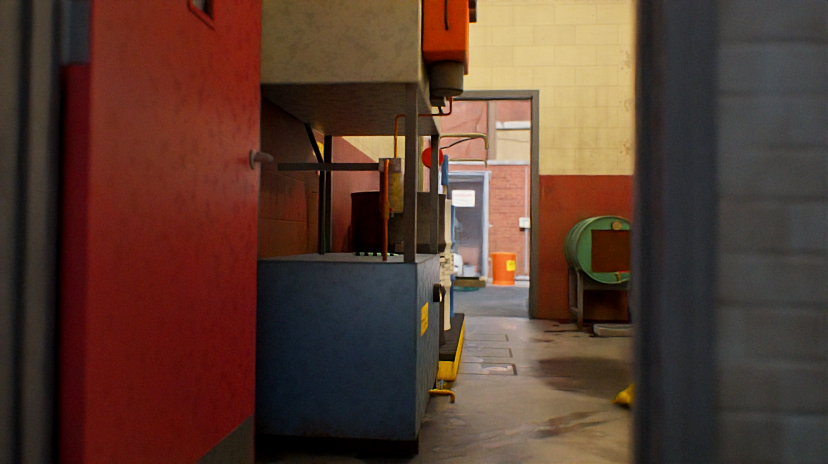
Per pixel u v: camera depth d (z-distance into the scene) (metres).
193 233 1.544
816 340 0.832
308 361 2.274
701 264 0.837
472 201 11.341
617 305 6.362
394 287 2.252
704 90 0.842
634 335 0.941
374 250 3.684
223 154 1.736
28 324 1.012
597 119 6.420
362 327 2.259
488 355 4.345
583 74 6.443
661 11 0.862
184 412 1.501
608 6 6.435
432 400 3.126
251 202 1.975
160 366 1.377
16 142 1.002
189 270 1.523
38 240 1.033
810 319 0.833
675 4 0.848
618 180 6.388
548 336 5.218
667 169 0.844
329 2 2.296
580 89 6.442
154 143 1.342
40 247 1.038
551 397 3.208
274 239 2.838
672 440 0.836
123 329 1.223
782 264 0.838
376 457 2.306
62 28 1.107
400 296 2.249
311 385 2.271
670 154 0.844
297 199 3.185
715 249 0.837
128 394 1.243
